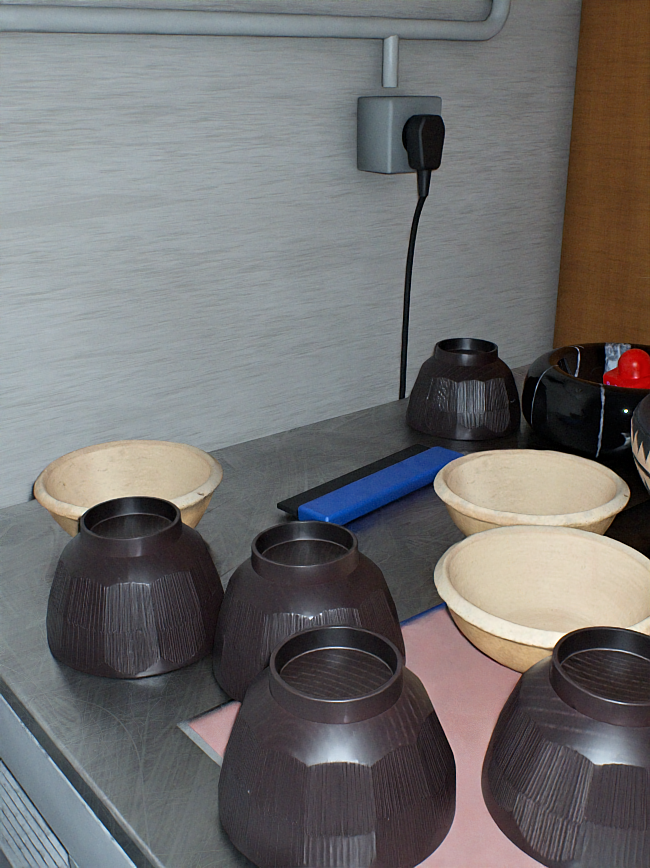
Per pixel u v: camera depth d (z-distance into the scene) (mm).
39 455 857
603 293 1194
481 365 918
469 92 1055
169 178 859
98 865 498
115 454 771
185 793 471
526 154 1140
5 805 666
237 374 968
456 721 519
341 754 407
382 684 439
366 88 966
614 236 1162
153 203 856
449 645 588
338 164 972
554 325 1267
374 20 926
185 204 877
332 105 946
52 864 599
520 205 1159
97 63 788
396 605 636
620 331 1187
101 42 785
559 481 746
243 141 895
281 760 412
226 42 856
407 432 937
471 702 535
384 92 982
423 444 907
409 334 1104
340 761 406
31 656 582
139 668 559
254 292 952
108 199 829
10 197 776
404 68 989
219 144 881
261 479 831
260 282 953
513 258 1179
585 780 410
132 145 828
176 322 906
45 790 546
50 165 789
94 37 781
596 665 453
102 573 556
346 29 907
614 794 406
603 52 1116
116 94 806
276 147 920
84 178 810
